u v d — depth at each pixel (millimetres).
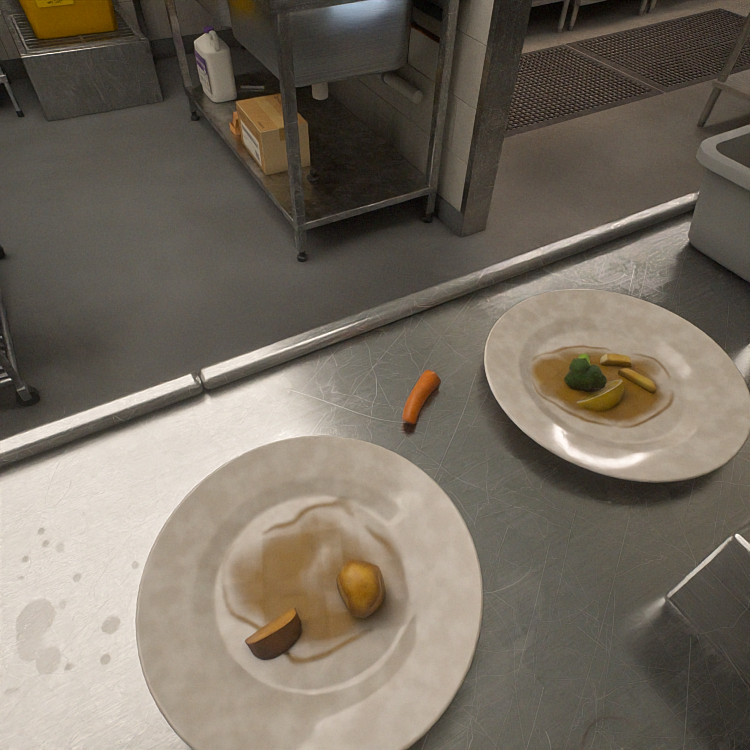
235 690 427
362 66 1970
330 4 1636
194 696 418
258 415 616
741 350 698
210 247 2301
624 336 698
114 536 521
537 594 494
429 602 472
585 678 452
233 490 532
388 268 2238
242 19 2037
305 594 481
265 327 2001
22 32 2918
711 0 4509
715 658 465
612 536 532
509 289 766
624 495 561
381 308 708
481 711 435
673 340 681
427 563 494
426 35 2081
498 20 1795
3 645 459
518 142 2952
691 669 459
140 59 2981
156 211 2460
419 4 2031
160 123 2995
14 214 2414
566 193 2633
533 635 472
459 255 2304
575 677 452
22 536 520
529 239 2387
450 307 739
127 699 436
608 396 613
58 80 2871
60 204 2474
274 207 2505
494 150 2151
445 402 633
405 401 633
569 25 4022
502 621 478
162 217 2431
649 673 456
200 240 2330
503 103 2023
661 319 699
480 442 598
